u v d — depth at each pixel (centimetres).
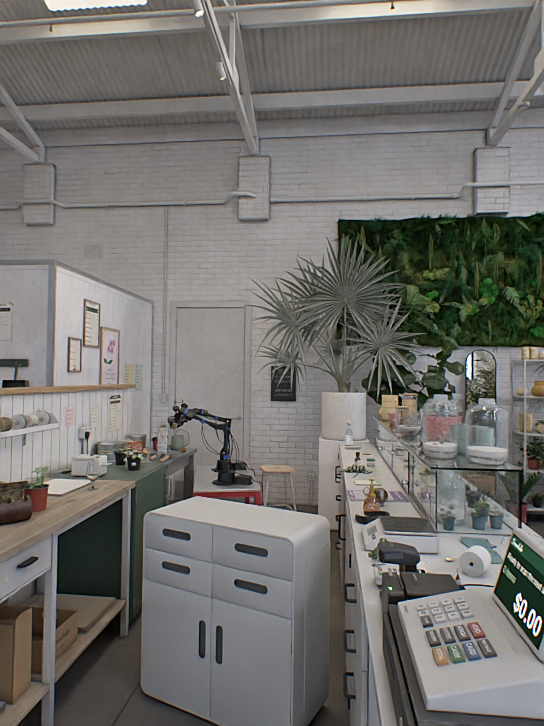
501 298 572.3
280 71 549.2
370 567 167.9
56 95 593.5
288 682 202.7
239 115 512.2
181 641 229.4
